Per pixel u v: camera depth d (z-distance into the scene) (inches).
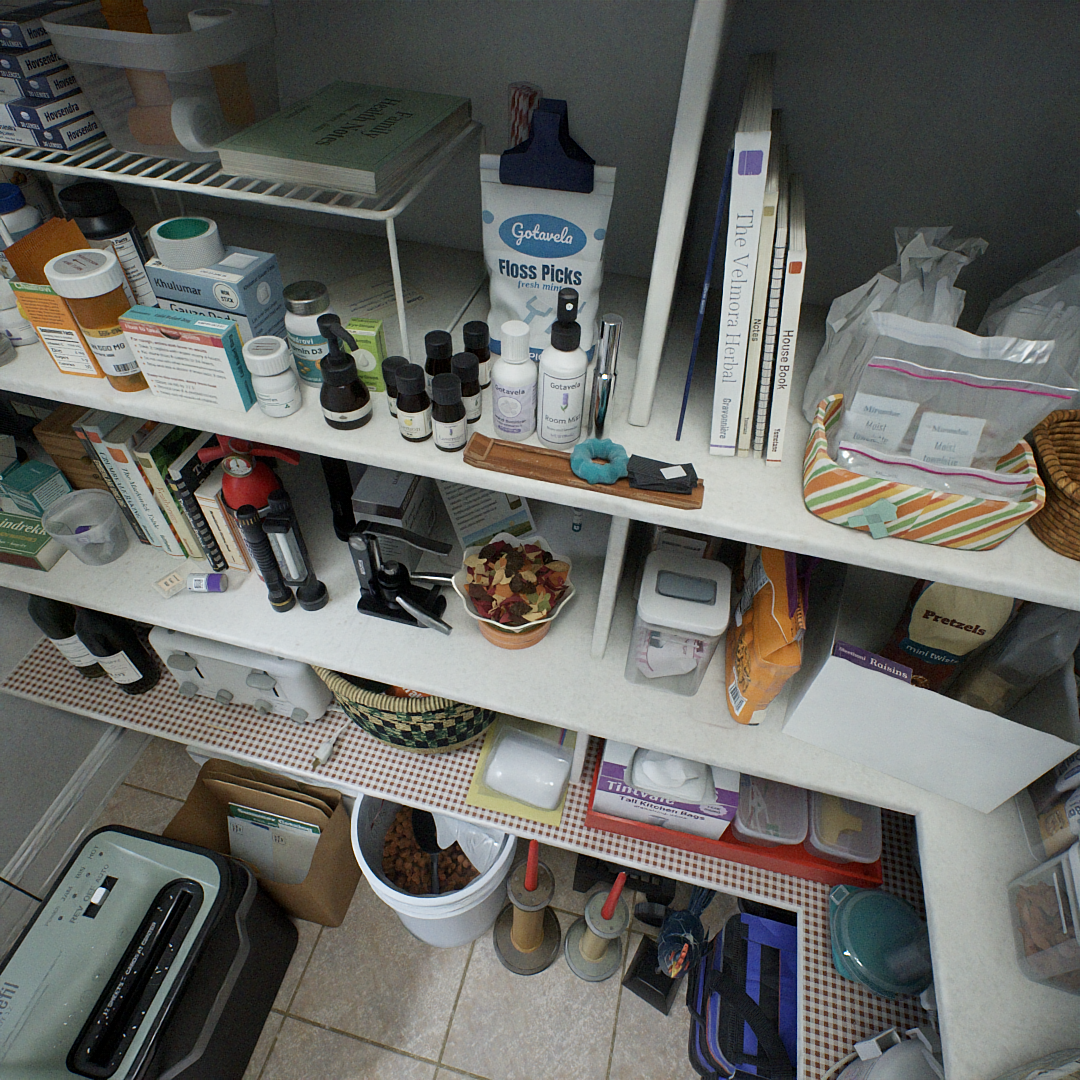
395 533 32.97
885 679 27.89
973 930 27.81
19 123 21.82
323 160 21.11
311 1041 52.99
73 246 23.79
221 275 22.81
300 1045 52.79
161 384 23.90
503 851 47.02
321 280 30.62
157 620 36.49
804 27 24.05
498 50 26.87
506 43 26.64
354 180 21.12
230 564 38.40
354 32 27.65
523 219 22.96
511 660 35.63
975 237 27.48
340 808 52.57
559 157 21.56
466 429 22.77
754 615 31.19
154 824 63.49
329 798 53.94
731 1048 44.97
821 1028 38.72
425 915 47.40
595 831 45.67
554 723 33.73
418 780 47.51
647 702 34.30
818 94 25.36
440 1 26.16
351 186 21.29
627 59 26.04
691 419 24.82
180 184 21.44
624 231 30.78
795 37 24.32
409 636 36.36
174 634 46.03
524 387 21.88
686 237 22.41
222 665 45.98
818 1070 37.41
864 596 33.35
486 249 23.79
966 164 25.79
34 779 56.21
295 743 48.95
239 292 22.80
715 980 47.62
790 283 18.57
